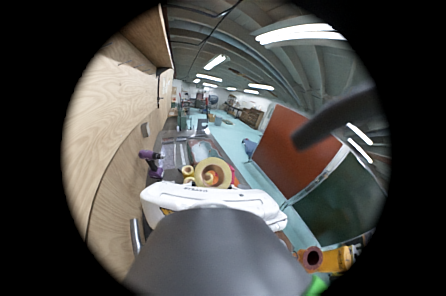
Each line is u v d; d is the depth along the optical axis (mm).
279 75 1152
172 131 1045
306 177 1044
